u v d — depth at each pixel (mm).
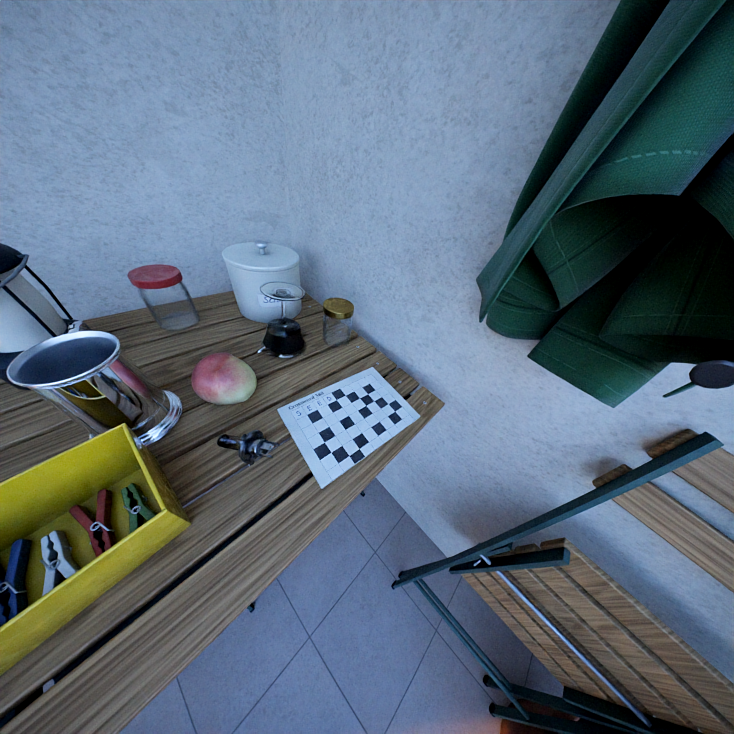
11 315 230
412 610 698
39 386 169
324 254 556
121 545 153
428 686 589
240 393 302
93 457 201
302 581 696
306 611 650
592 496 287
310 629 625
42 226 318
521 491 437
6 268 212
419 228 354
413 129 295
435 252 353
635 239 152
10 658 132
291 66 381
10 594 154
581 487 347
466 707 572
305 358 440
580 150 105
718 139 78
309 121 409
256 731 483
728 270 119
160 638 167
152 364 357
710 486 222
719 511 237
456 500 614
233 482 259
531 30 187
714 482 219
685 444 225
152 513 212
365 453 313
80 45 249
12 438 236
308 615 645
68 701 136
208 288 556
